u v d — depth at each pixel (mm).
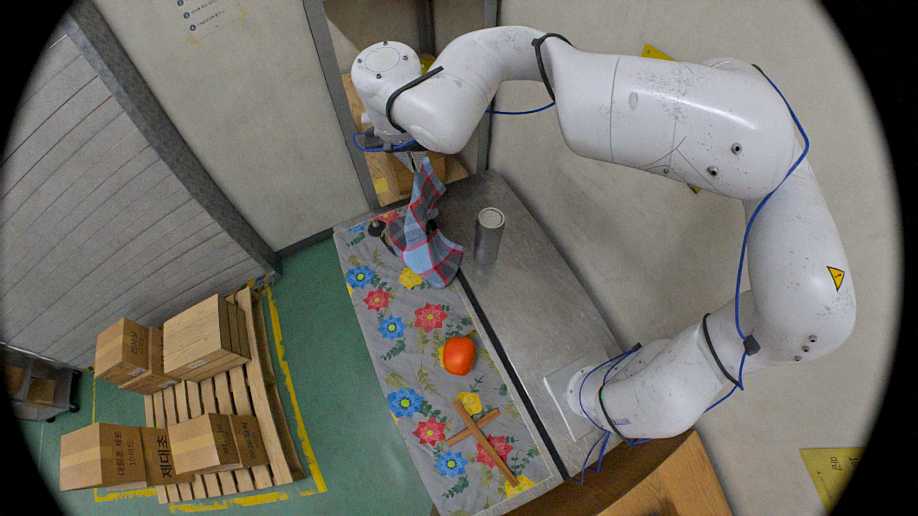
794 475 186
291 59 827
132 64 463
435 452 547
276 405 1235
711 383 203
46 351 787
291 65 847
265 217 1388
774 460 230
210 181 1015
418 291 739
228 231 1156
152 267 1041
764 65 153
